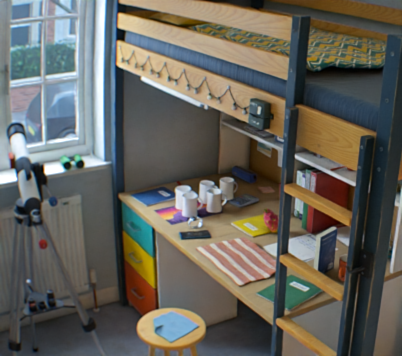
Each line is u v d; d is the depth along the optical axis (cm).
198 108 367.0
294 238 306.2
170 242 318.2
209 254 280.5
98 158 338.2
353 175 299.0
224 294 355.6
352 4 304.1
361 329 197.2
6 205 297.5
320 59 210.9
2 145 301.0
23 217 215.6
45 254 316.2
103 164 331.0
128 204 327.1
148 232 314.2
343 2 308.5
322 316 257.4
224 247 288.9
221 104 237.8
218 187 358.9
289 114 199.3
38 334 317.4
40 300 262.5
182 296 334.5
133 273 341.8
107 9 305.5
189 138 369.4
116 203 337.2
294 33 197.0
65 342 316.2
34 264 312.1
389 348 301.4
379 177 179.8
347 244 304.5
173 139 361.8
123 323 343.9
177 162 368.8
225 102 235.5
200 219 306.7
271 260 281.8
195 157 376.8
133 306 362.4
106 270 355.8
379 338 292.3
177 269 326.6
